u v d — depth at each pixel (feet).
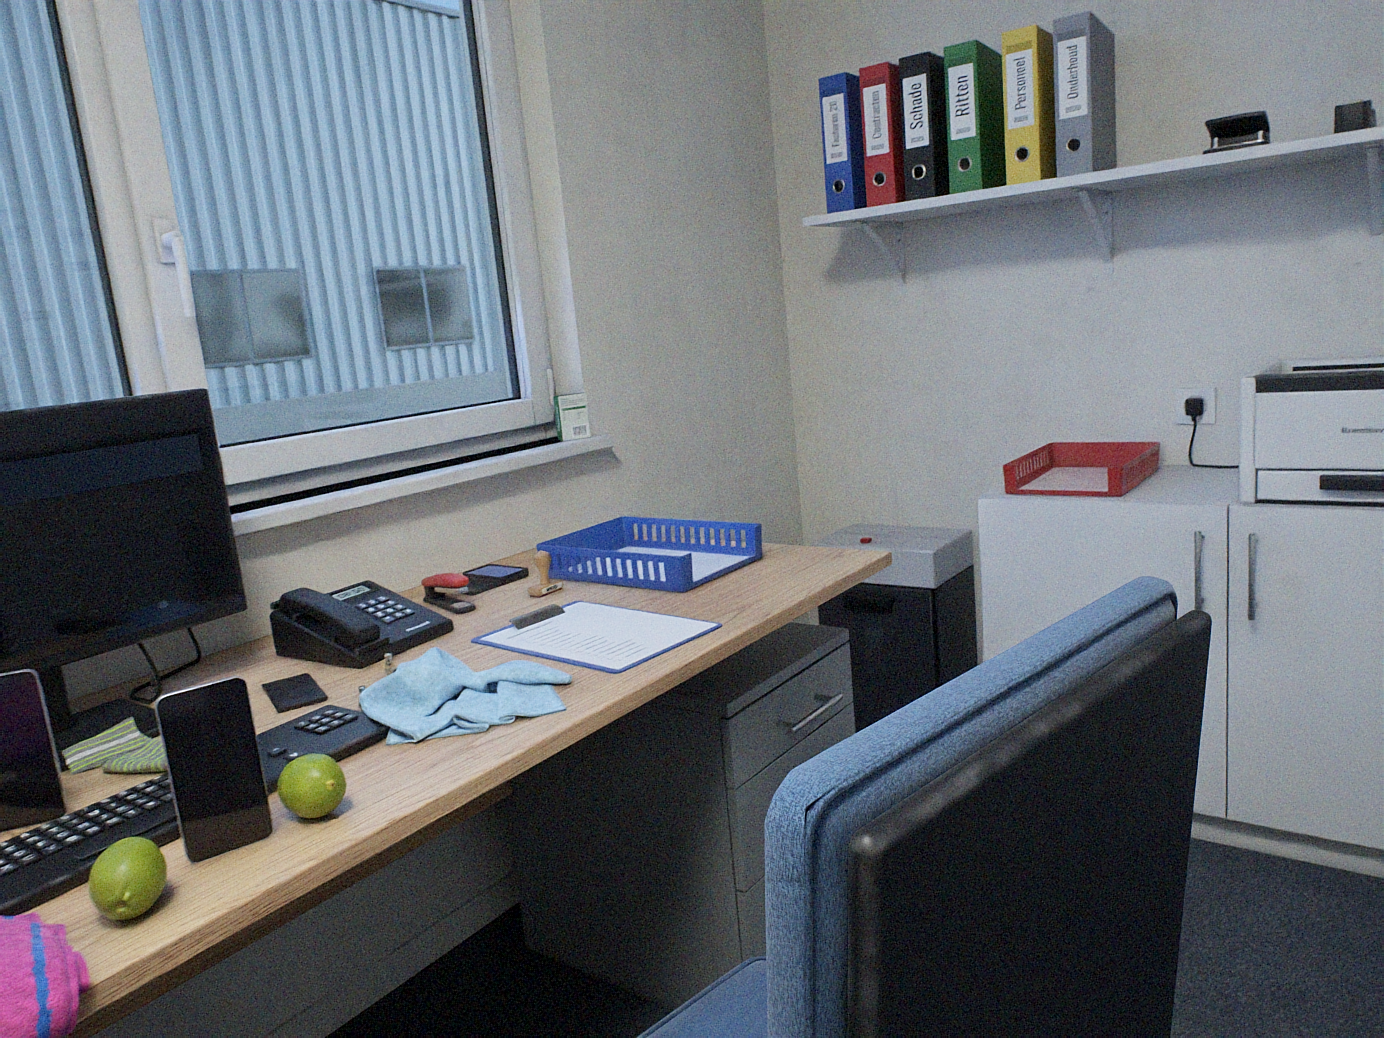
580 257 7.414
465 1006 6.061
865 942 1.513
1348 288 7.021
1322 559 6.153
